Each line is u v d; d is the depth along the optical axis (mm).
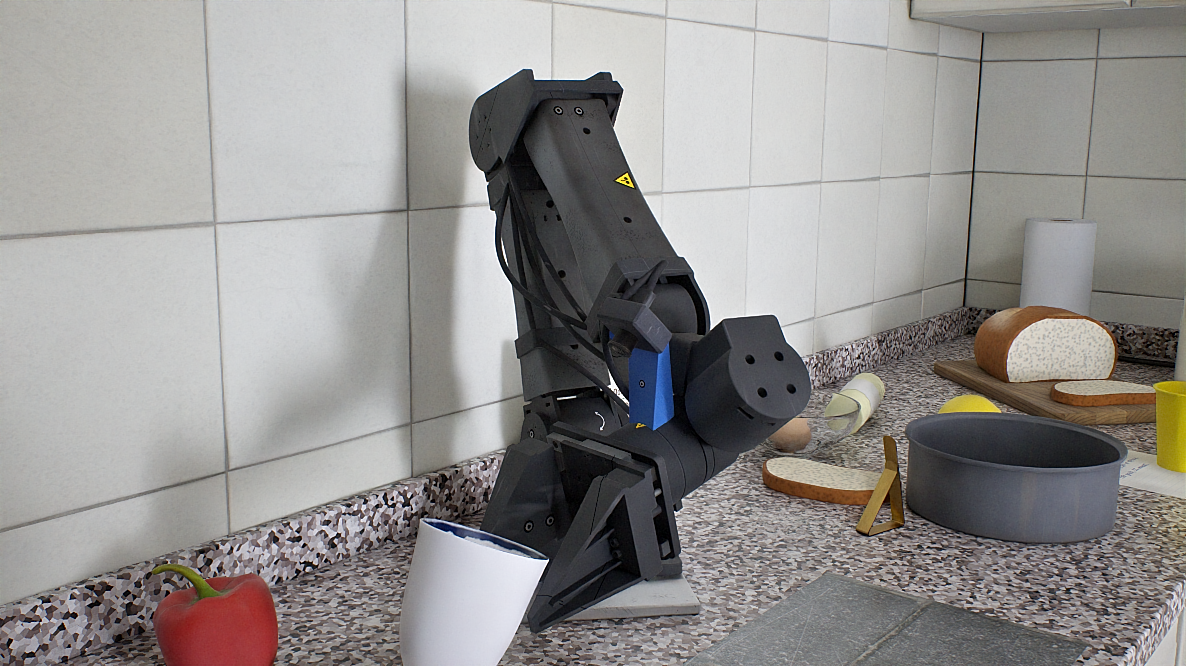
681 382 755
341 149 971
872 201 1800
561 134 877
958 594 948
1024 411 1555
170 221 854
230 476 924
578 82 902
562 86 891
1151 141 1929
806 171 1618
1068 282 1883
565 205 865
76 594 812
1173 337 1931
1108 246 1994
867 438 1420
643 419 752
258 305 924
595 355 883
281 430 957
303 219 950
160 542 880
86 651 823
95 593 823
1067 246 1874
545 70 1161
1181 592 978
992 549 1051
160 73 834
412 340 1063
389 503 1039
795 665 817
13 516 788
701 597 935
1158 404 1304
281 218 934
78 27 783
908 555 1033
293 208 940
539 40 1149
